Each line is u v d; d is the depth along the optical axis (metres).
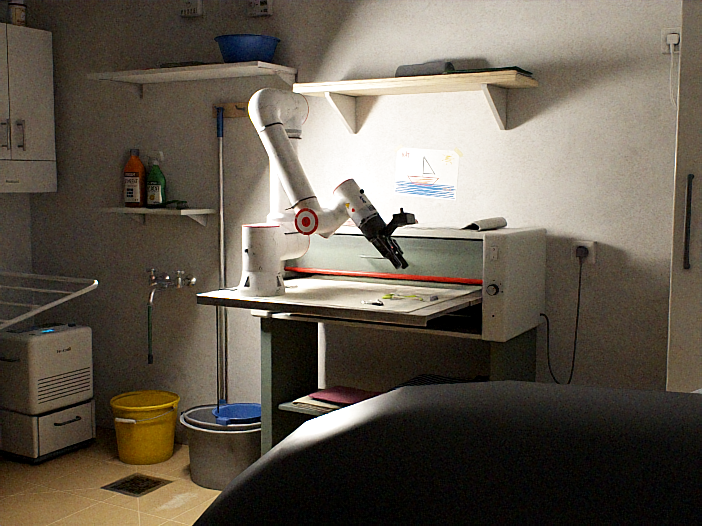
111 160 3.906
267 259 2.591
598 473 0.058
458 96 3.041
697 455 0.057
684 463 0.057
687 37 2.062
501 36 2.944
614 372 2.846
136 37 3.770
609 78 2.776
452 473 0.063
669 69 2.683
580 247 2.868
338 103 3.134
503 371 2.618
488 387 0.071
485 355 3.071
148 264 3.845
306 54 3.341
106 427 4.058
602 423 0.062
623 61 2.750
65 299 1.672
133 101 3.810
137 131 3.813
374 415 0.072
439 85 2.836
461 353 3.117
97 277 4.012
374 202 3.245
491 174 3.003
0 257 4.071
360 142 3.254
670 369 2.145
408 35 3.118
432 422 0.068
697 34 2.051
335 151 3.312
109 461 3.593
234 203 3.576
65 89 4.016
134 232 3.872
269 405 3.074
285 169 2.534
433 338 3.168
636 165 2.756
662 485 0.056
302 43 3.346
